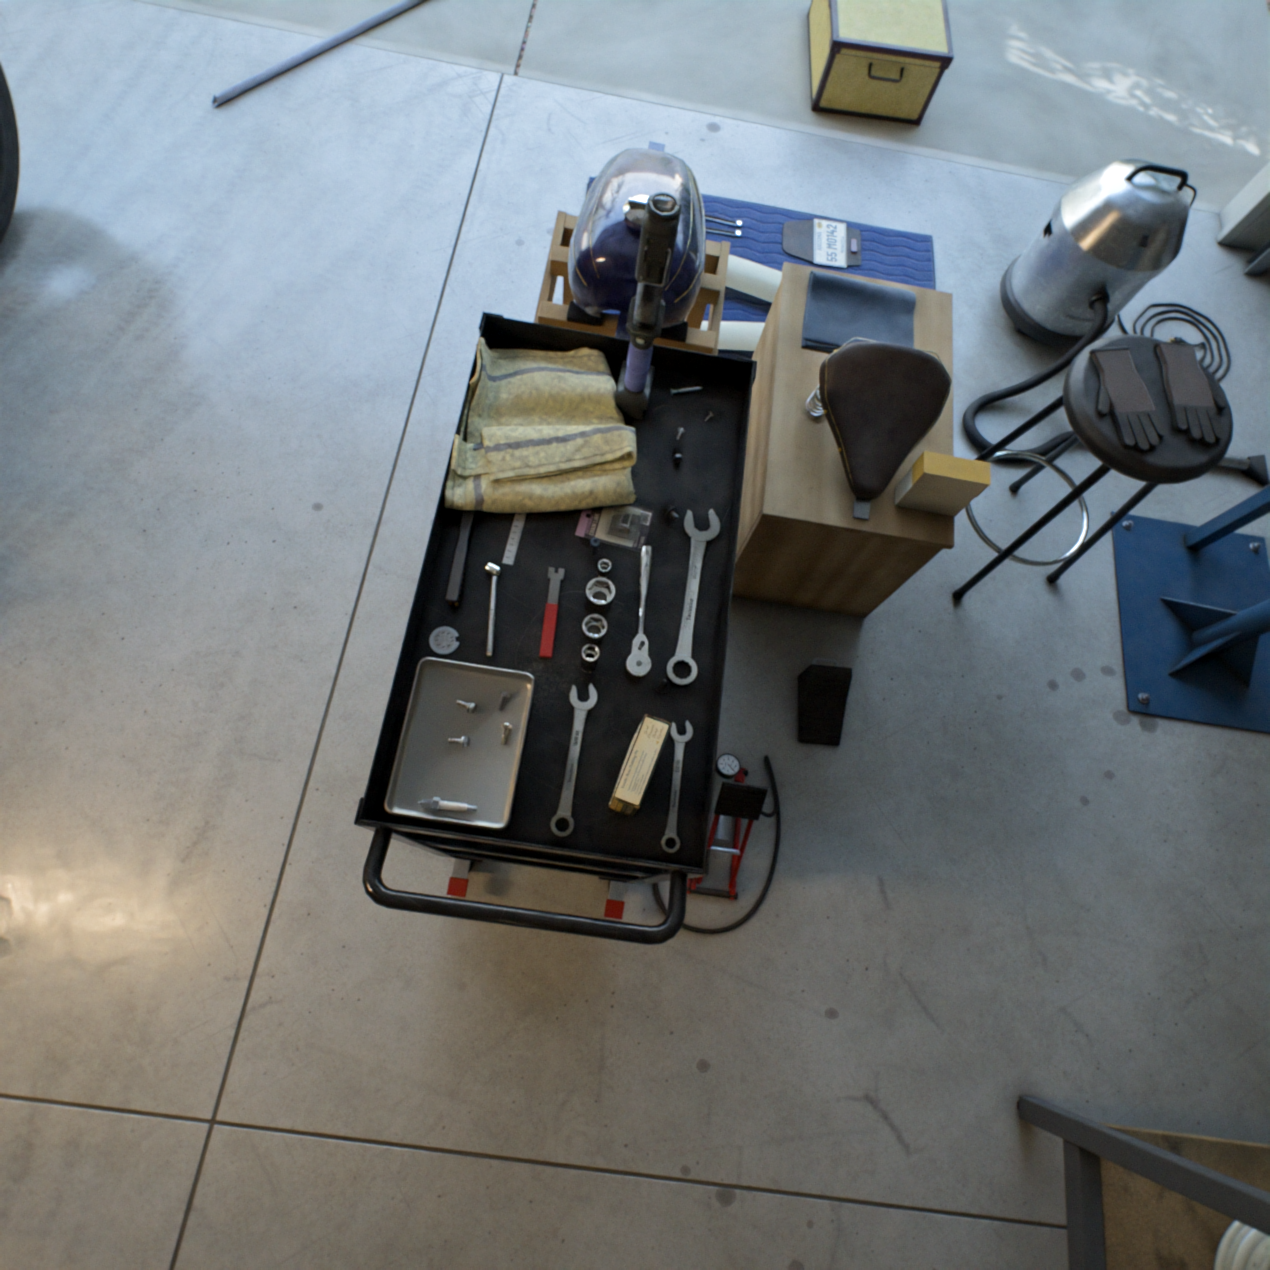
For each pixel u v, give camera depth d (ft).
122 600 5.845
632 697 3.311
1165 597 6.709
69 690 5.591
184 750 5.534
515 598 3.406
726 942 5.475
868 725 6.115
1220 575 6.882
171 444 6.307
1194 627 6.627
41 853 5.223
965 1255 4.991
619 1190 4.919
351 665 5.858
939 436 5.292
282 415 6.496
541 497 3.463
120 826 5.327
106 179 7.111
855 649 6.319
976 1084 5.333
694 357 3.772
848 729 6.087
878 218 7.927
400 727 3.170
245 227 7.092
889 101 8.212
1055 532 6.888
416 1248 4.714
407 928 5.297
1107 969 5.678
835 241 7.686
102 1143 4.730
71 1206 4.614
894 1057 5.337
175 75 7.606
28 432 6.216
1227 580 6.872
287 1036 5.015
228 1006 5.037
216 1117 4.834
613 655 3.364
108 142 7.253
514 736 3.195
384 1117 4.922
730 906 5.558
